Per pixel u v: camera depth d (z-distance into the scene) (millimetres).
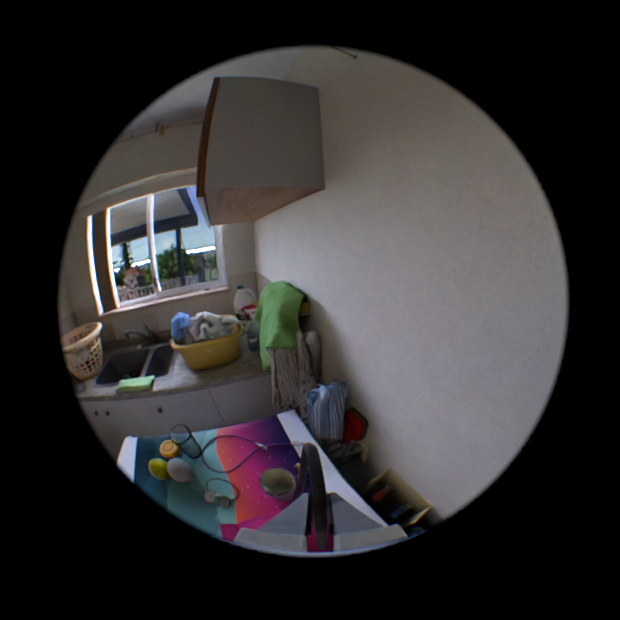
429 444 279
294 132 380
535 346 118
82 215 544
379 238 350
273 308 702
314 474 80
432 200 230
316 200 518
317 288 610
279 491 317
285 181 417
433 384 281
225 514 223
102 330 871
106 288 852
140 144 593
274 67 409
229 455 416
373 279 388
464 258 209
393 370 372
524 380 127
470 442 193
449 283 239
